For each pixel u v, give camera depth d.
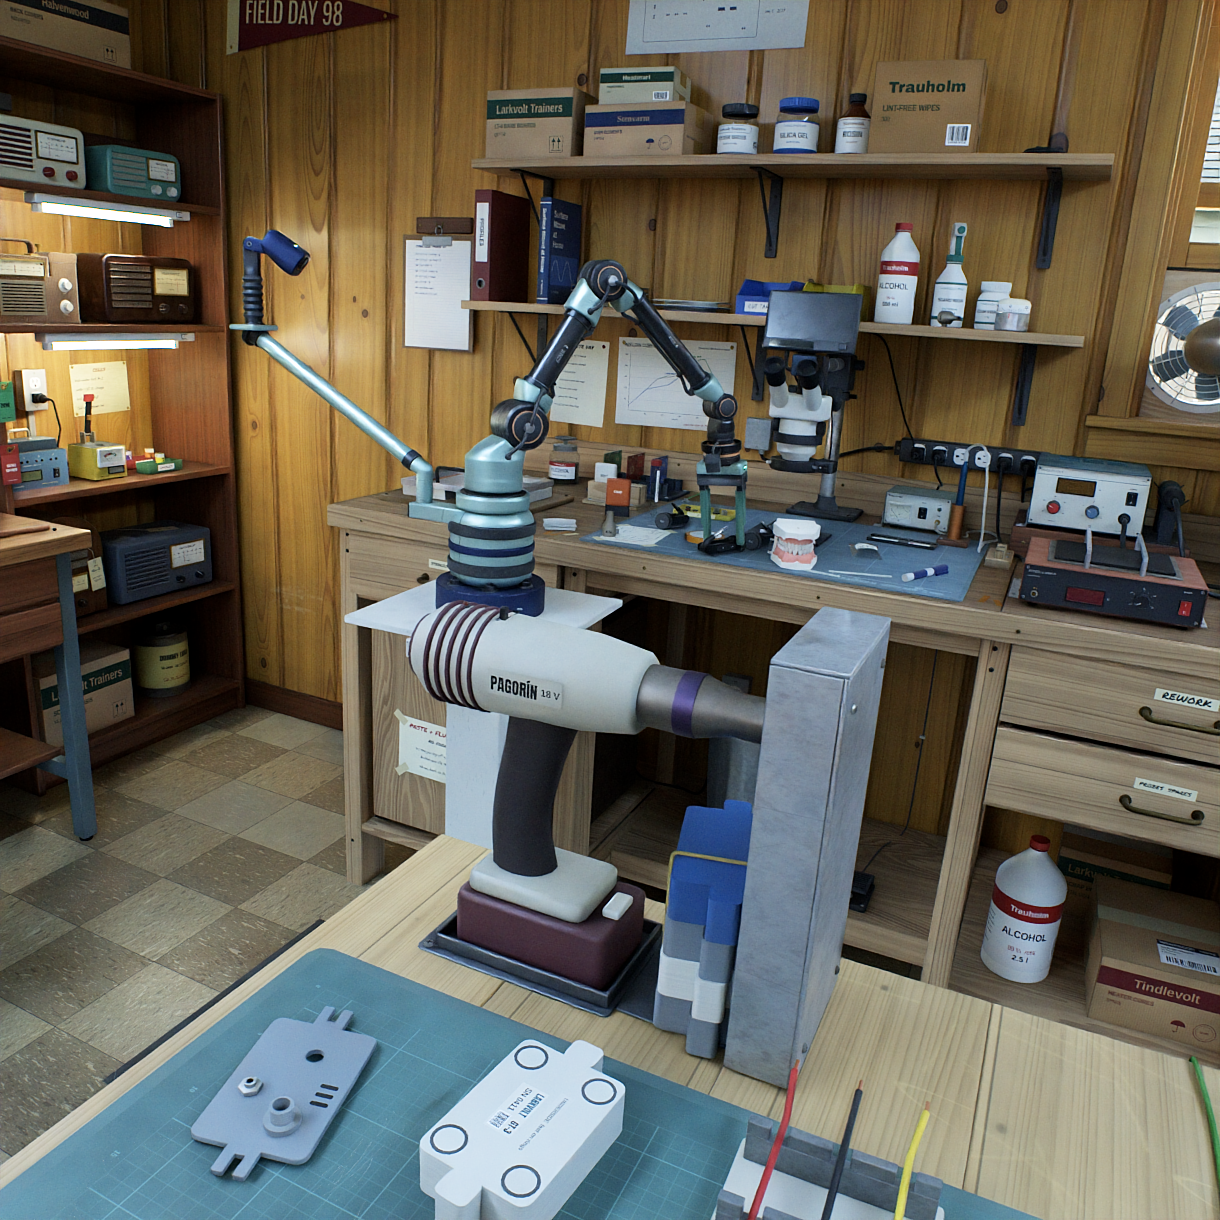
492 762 1.634
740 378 2.329
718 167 2.084
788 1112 0.491
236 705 3.254
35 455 2.537
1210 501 1.961
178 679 3.072
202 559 3.055
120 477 2.760
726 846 0.592
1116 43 1.854
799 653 0.499
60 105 2.695
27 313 2.442
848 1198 0.465
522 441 1.520
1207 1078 0.565
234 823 2.543
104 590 2.763
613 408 2.489
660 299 2.168
